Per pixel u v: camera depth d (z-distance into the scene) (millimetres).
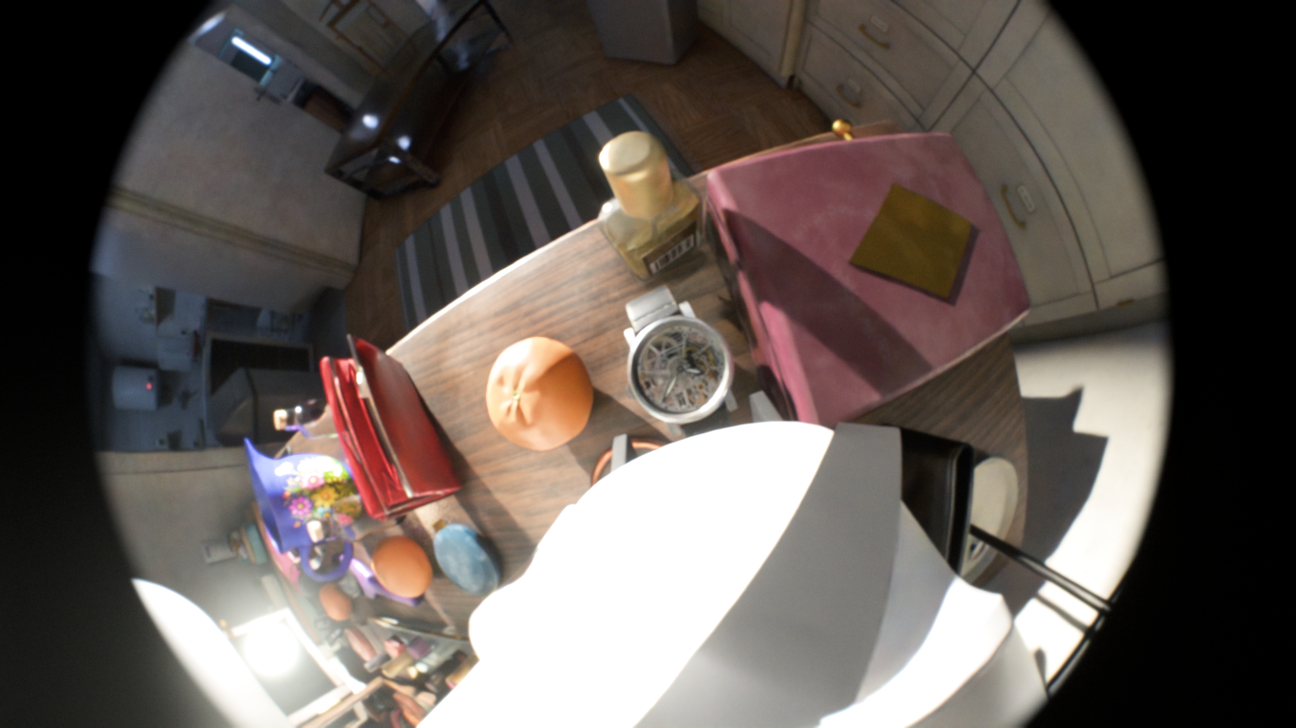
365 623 227
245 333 1480
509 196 1107
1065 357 197
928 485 96
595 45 1130
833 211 107
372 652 194
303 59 727
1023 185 229
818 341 106
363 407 157
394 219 1287
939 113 369
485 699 62
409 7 1151
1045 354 273
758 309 129
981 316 85
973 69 180
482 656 120
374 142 796
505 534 202
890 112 538
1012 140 197
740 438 53
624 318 196
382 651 182
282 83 850
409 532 225
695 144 972
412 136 1126
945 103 330
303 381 1008
